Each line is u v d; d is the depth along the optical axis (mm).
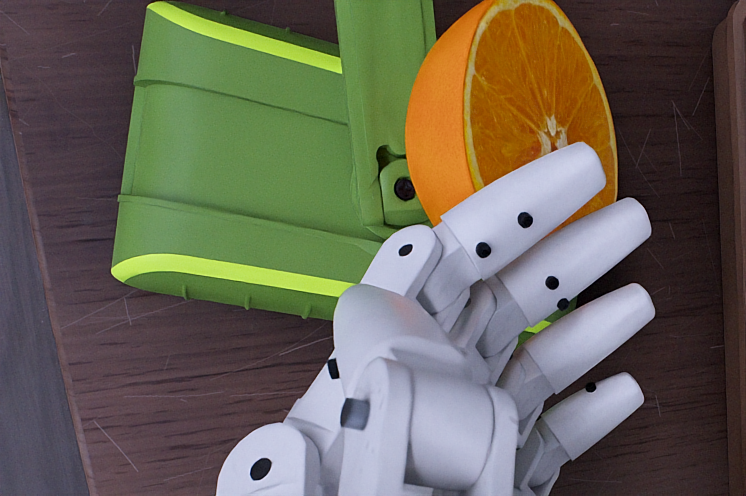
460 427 70
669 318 285
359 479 68
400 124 185
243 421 232
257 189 186
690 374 294
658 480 296
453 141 149
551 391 164
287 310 203
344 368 81
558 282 143
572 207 132
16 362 817
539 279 143
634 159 268
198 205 182
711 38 272
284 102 182
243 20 182
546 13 174
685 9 266
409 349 79
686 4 266
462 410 71
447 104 149
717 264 290
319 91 185
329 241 193
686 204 280
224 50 176
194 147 179
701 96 274
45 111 197
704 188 282
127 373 217
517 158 164
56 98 198
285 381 235
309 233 190
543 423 176
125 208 181
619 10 256
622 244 147
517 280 143
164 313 218
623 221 145
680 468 300
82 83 200
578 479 282
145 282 186
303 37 187
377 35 179
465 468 71
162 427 223
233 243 184
